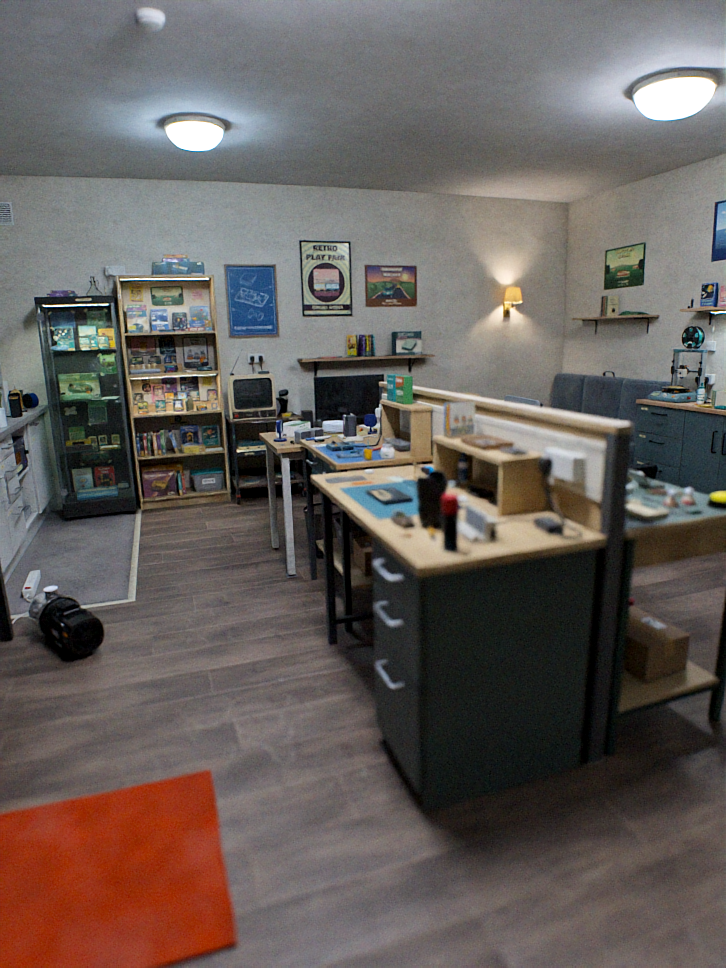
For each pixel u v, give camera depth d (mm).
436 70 2802
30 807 1684
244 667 2451
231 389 4664
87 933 1308
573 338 5931
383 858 1518
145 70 2693
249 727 2065
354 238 5177
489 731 1678
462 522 1722
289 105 3198
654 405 4362
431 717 1600
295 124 3496
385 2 2193
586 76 2872
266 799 1730
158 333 4537
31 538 4109
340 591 3174
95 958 1248
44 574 3485
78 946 1277
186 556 3740
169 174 4457
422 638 1540
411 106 3258
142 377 4588
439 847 1547
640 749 1892
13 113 3101
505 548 1582
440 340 5645
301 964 1246
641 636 2007
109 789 1773
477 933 1307
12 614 2963
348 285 5247
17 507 3558
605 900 1373
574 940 1279
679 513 1798
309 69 2760
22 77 2679
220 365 5042
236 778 1818
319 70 2774
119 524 4431
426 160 4303
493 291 5714
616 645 1774
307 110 3279
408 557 1536
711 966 1200
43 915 1350
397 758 1788
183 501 4899
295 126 3530
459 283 5583
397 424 2984
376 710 1944
